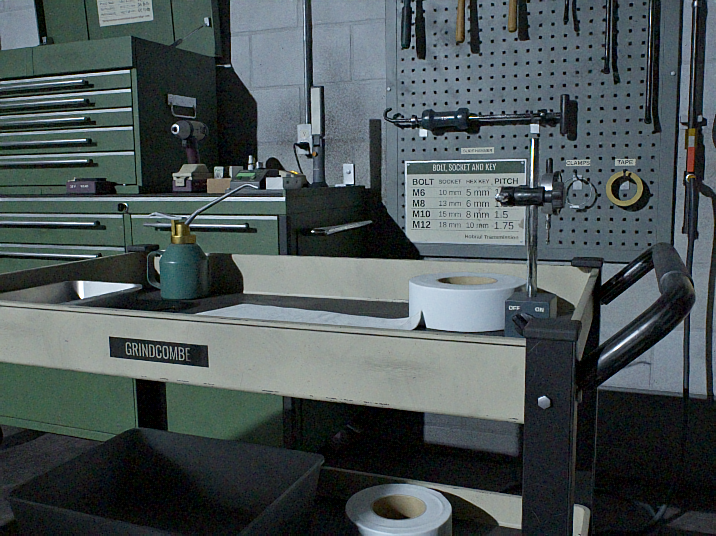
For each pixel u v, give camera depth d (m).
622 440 2.275
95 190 2.152
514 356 0.563
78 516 0.888
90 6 2.754
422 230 2.405
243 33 2.593
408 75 2.356
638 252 2.161
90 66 2.193
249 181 2.021
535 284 0.798
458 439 2.483
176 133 2.184
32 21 2.947
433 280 0.944
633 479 2.281
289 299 1.118
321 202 2.117
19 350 0.764
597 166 2.173
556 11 2.158
